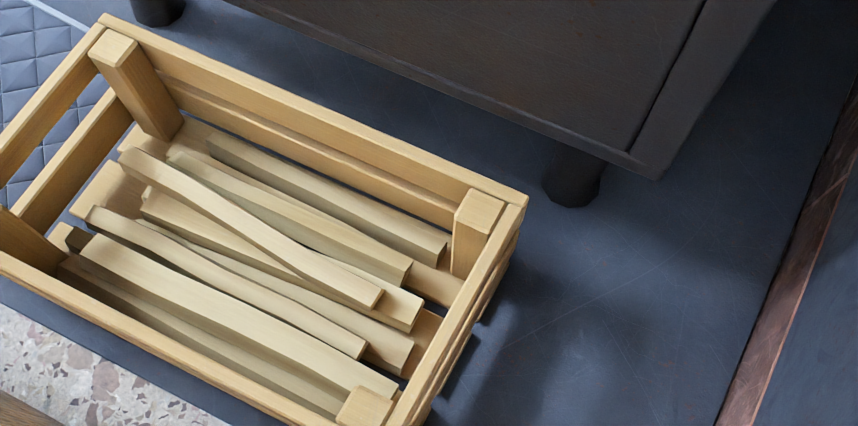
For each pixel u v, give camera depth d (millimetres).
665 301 522
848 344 349
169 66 493
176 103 548
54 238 537
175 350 403
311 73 594
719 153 563
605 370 505
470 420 494
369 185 513
